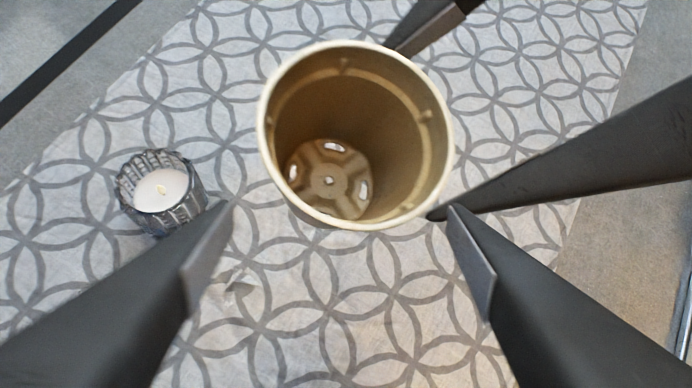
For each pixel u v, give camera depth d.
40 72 0.530
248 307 0.450
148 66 0.551
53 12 0.567
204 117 0.532
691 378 0.085
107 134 0.507
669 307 0.508
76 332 0.094
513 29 0.655
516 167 0.181
